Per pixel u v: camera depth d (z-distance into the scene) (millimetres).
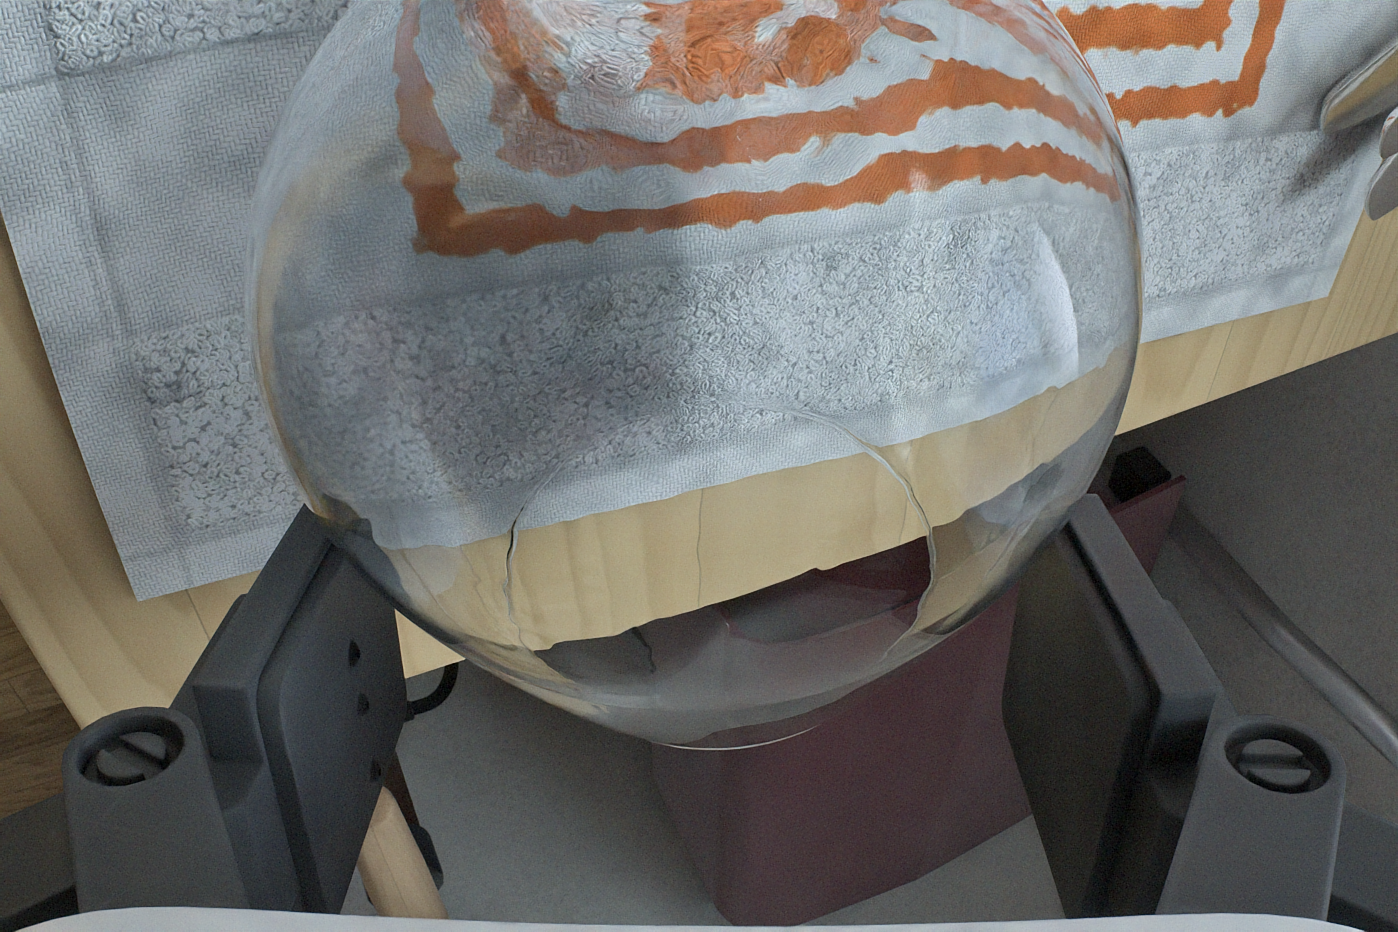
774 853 602
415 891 522
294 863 105
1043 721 123
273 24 131
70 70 123
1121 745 99
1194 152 214
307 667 105
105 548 172
